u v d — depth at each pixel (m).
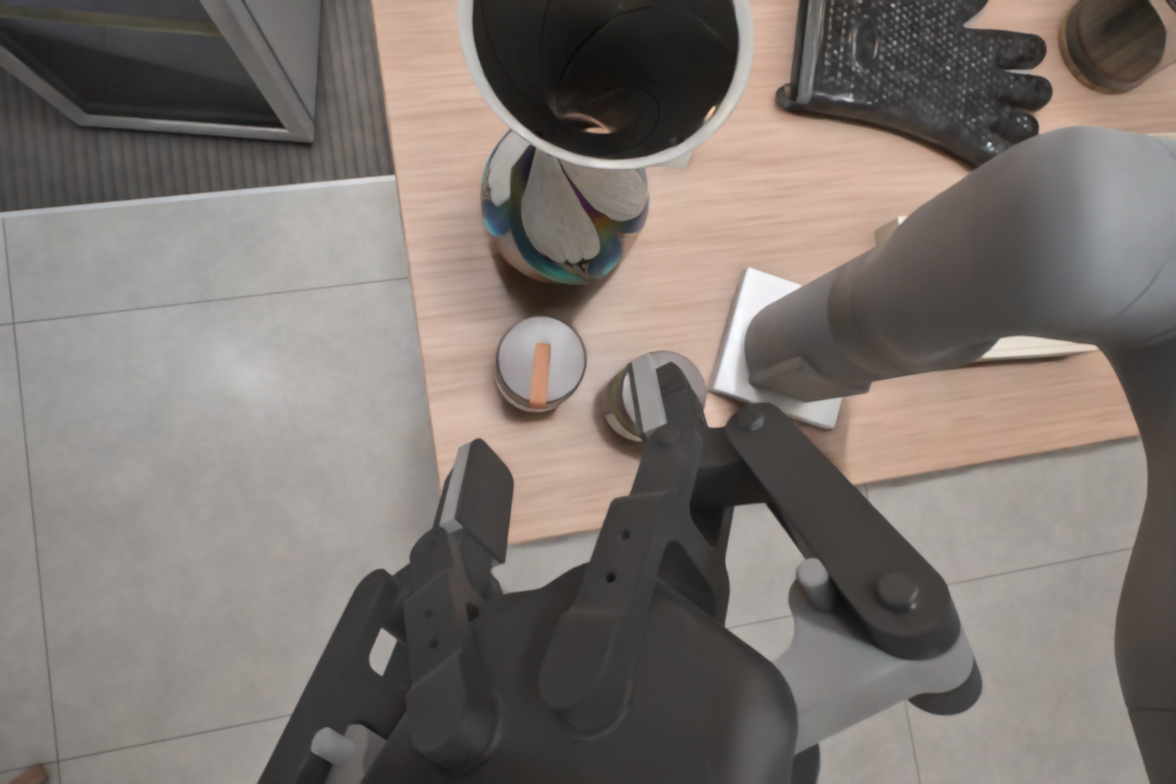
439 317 0.537
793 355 0.468
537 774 0.092
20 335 1.235
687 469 0.124
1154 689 0.198
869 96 0.573
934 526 1.427
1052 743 1.419
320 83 1.343
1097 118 0.630
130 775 1.196
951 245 0.296
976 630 1.419
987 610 1.426
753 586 1.367
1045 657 1.434
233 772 1.217
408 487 1.298
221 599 1.239
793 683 0.088
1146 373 0.270
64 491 1.222
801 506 0.101
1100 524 1.477
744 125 0.584
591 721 0.090
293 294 1.302
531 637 0.114
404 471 1.300
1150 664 0.200
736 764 0.078
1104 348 0.290
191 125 1.255
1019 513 1.455
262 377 1.282
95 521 1.224
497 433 0.535
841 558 0.091
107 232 1.269
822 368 0.445
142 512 1.235
